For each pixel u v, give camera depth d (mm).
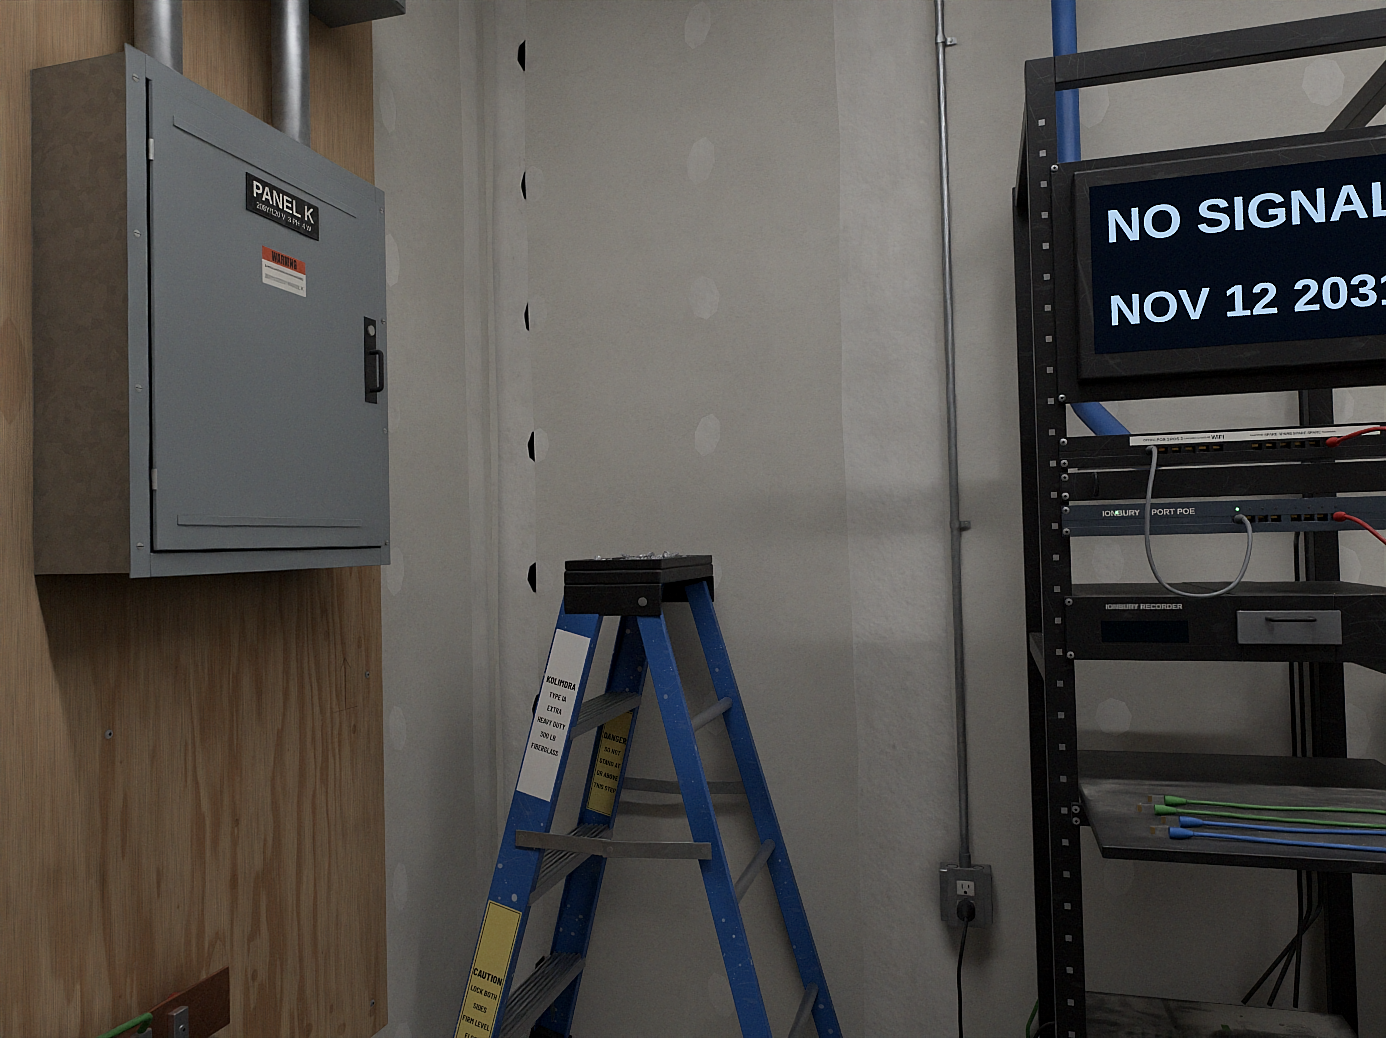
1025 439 1944
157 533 1161
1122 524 1374
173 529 1184
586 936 2189
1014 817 2003
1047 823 1920
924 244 2071
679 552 2206
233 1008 1466
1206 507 1346
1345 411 1855
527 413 2312
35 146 1188
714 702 2177
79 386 1163
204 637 1433
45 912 1179
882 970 2068
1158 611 1360
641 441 2235
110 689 1276
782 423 2147
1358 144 1274
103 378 1154
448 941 2089
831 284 2124
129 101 1148
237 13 1537
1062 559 1408
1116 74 1400
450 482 2154
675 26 2230
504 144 2340
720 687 2081
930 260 2067
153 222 1169
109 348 1152
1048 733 1409
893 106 2094
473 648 2229
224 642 1471
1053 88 1422
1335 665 1791
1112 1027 1666
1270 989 1873
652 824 2211
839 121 2125
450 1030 2086
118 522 1144
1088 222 1361
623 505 2244
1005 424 2021
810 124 2142
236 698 1491
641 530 2231
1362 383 1298
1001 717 2013
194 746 1409
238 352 1297
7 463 1149
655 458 2225
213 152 1265
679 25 2228
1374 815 1245
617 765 2176
